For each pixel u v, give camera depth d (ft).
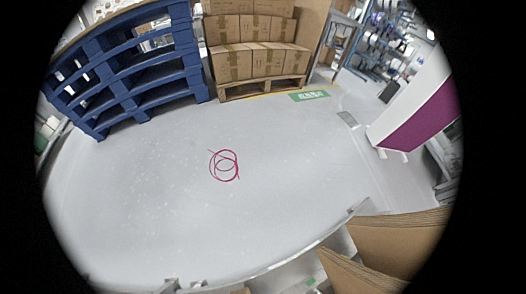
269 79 2.685
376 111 2.969
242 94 2.919
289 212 1.443
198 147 2.051
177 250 1.091
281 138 2.182
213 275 0.951
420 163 1.695
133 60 1.898
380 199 1.385
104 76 1.243
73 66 0.982
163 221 1.295
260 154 1.984
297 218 1.388
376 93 3.930
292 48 2.305
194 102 2.848
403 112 1.215
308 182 1.688
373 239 0.509
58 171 1.320
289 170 1.814
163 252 1.042
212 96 2.984
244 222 1.377
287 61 2.476
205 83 2.552
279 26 2.321
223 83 2.453
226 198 1.562
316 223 1.324
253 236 1.270
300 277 0.730
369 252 0.530
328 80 3.947
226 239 1.240
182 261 1.014
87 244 0.724
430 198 1.075
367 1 2.190
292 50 2.255
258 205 1.512
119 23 0.823
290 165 1.864
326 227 1.275
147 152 1.958
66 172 1.387
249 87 3.245
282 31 2.454
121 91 1.637
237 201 1.542
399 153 1.935
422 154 1.872
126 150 1.965
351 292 0.285
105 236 0.940
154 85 1.926
